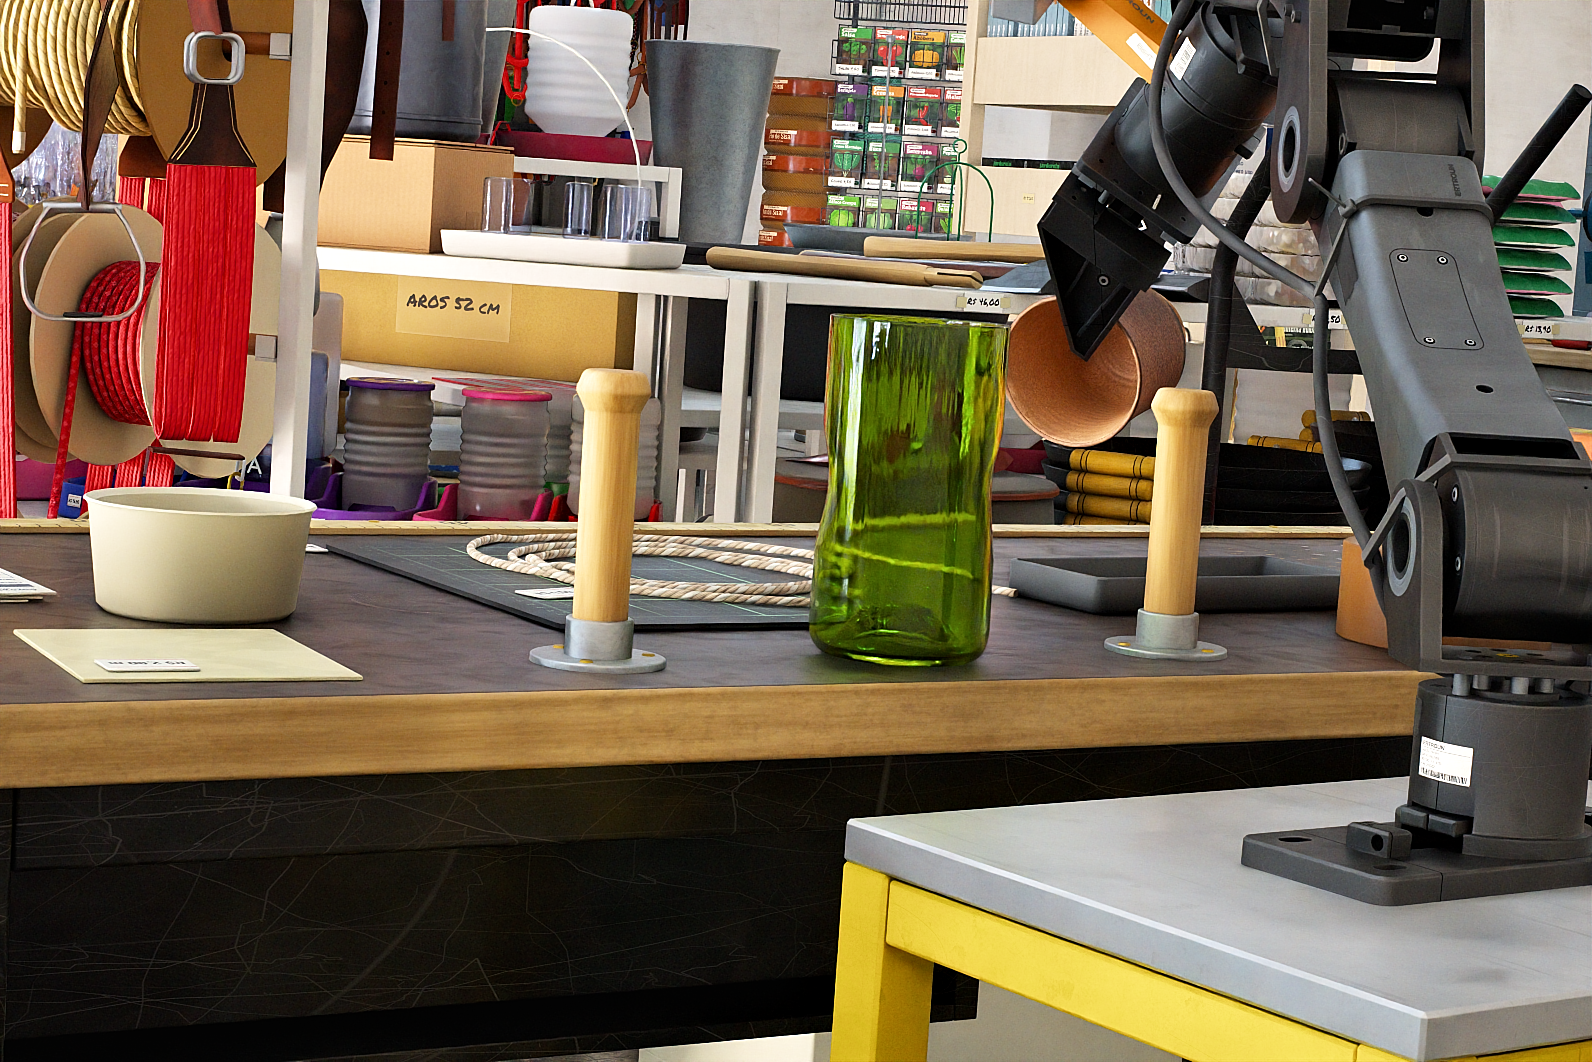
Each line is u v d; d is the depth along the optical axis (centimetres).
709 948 131.8
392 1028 125.4
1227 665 135.4
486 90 531.9
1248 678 133.4
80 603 130.9
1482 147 133.6
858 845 116.0
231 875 120.6
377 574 146.6
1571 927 106.4
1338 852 111.4
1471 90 134.0
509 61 841.3
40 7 306.7
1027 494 374.9
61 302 306.1
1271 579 155.0
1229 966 100.0
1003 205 851.0
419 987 125.3
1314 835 114.2
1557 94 1103.3
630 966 130.0
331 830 115.5
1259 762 137.2
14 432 303.7
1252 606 154.5
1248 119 163.1
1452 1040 94.1
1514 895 111.0
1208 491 358.5
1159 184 166.3
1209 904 106.2
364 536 161.3
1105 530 185.9
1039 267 381.0
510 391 382.9
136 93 304.0
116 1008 119.0
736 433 357.7
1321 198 135.5
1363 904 107.8
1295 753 138.2
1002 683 127.0
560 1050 125.8
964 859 111.1
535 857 127.1
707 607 140.4
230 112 284.9
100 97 291.8
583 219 559.5
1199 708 132.2
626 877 129.4
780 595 146.3
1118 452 429.3
